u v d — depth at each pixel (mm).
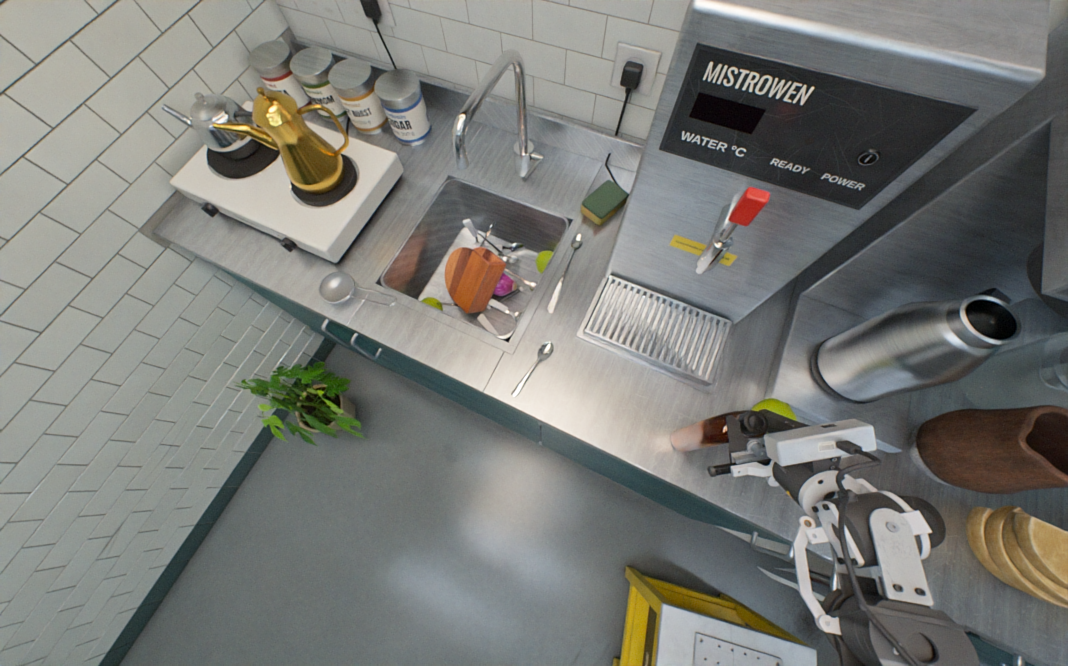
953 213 505
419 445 1614
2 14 639
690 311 769
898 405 676
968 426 583
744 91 388
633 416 727
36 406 887
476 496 1530
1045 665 576
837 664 1278
